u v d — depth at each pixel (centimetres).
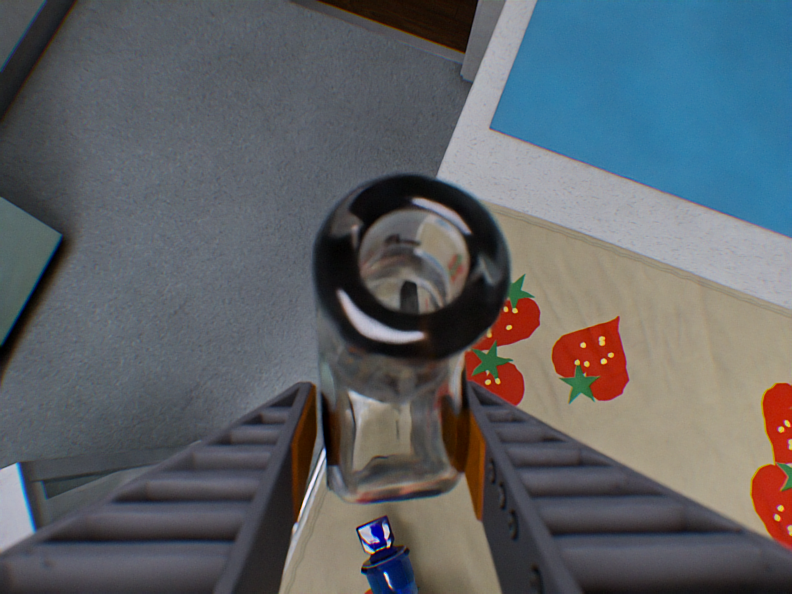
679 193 52.2
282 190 147.0
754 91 55.2
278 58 156.2
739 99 54.9
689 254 51.2
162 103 151.4
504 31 55.9
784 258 51.5
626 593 7.6
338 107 153.4
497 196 51.7
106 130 148.9
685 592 7.6
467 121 53.4
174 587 7.3
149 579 7.3
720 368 48.7
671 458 46.7
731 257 51.3
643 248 51.1
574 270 50.2
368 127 152.4
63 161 146.3
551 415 47.1
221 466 10.3
